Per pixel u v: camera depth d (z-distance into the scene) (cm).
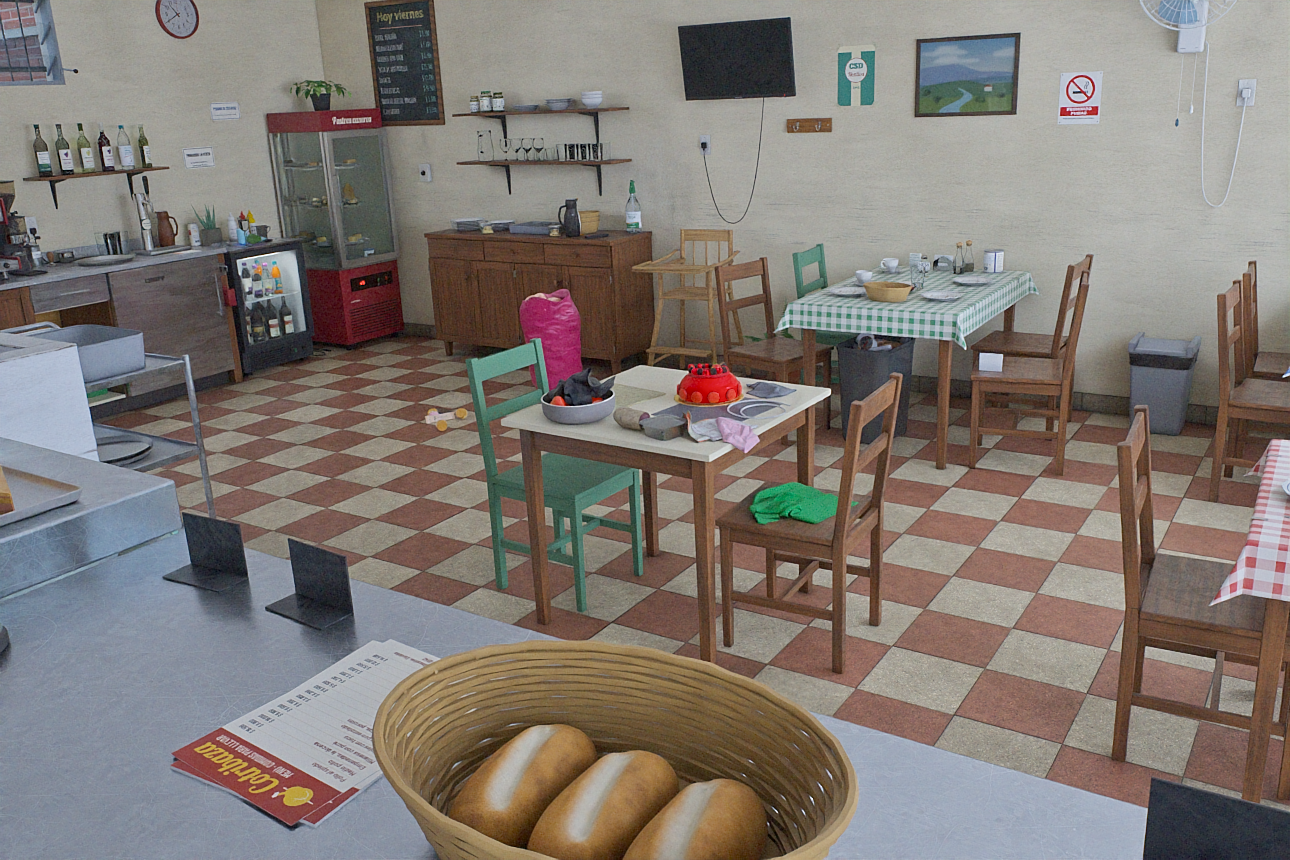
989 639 356.0
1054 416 524.6
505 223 750.9
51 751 82.8
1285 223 515.9
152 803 76.0
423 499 504.9
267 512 497.9
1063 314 524.2
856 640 359.5
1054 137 561.7
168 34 726.0
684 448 320.5
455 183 793.1
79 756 82.0
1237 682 324.7
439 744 74.6
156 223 737.0
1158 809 64.3
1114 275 563.6
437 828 61.4
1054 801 71.8
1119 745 288.7
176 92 737.3
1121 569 401.4
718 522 345.5
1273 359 501.0
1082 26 540.9
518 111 724.0
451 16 754.4
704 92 654.2
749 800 66.8
